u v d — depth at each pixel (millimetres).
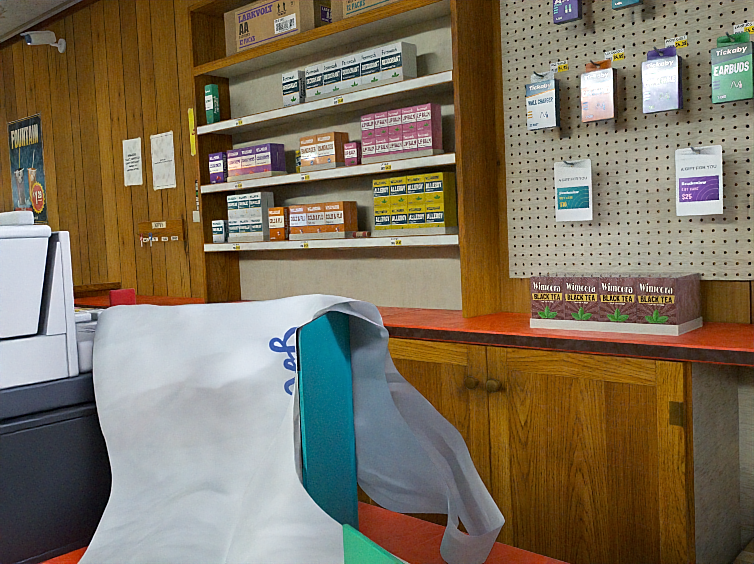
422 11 2149
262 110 2800
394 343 2017
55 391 554
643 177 1826
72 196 3912
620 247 1879
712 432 1600
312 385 403
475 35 2047
